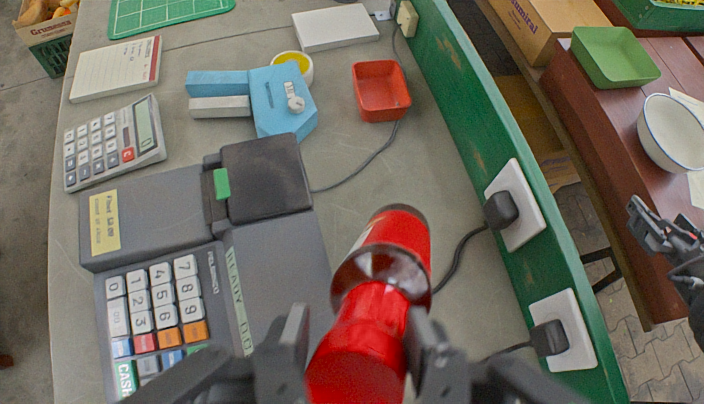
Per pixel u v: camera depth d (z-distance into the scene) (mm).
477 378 116
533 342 389
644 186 593
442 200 523
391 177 531
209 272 398
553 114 798
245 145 426
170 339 370
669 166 563
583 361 342
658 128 639
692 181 606
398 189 524
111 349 376
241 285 367
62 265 443
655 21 747
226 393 112
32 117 1534
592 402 343
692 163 588
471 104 486
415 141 558
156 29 619
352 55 617
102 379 393
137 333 380
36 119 1531
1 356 1071
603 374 324
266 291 366
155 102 534
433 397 91
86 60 566
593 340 336
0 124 1507
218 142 533
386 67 577
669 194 588
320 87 584
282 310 360
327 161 533
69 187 475
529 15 799
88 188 489
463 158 543
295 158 424
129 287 394
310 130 543
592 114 695
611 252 719
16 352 1130
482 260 493
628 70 708
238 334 372
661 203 579
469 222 513
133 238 397
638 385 1253
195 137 534
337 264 477
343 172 528
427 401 89
